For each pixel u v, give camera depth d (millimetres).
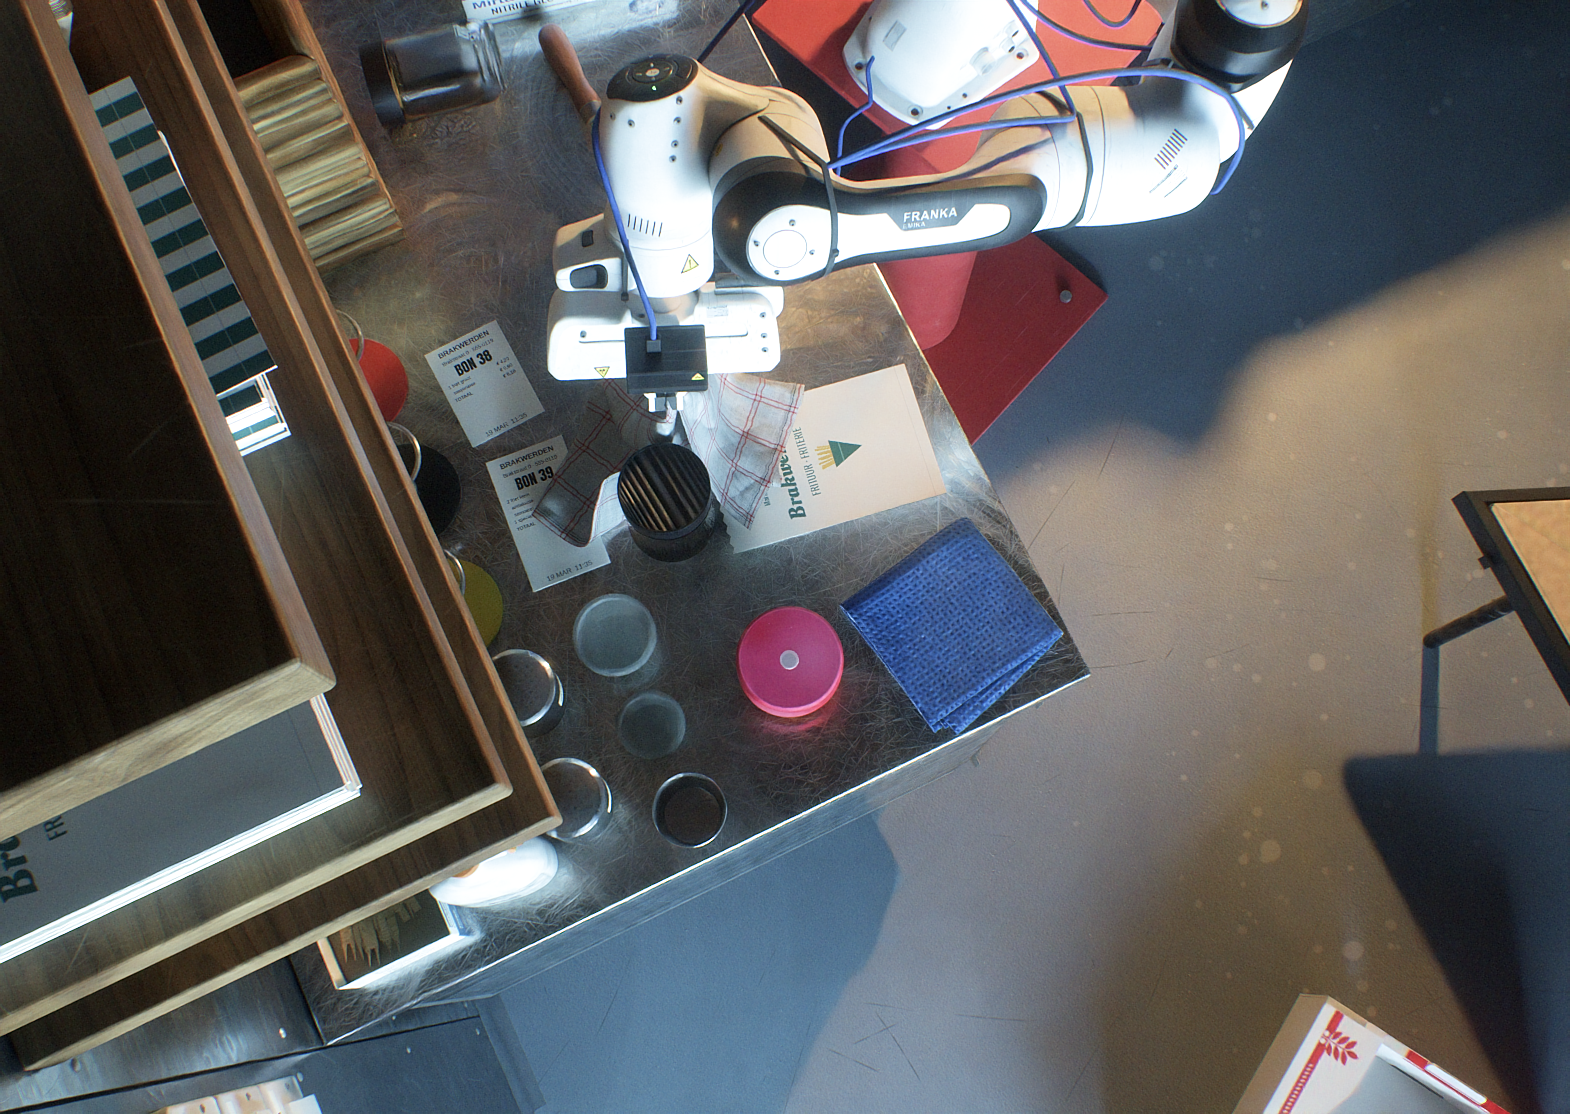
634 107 1227
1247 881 2432
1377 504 2561
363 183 1533
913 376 1652
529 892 1513
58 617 452
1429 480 2570
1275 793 2461
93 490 460
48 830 733
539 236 1682
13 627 452
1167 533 2548
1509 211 2672
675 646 1589
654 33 1734
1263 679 2499
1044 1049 2377
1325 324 2626
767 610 1598
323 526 799
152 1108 1079
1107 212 1320
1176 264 2647
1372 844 2445
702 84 1241
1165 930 2415
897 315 1666
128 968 769
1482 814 2456
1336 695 2494
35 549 456
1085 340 2618
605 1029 2379
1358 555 2543
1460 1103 2307
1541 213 2671
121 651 450
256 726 744
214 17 1376
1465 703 2493
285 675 452
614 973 2396
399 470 1004
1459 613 2524
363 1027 1511
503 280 1672
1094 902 2423
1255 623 2518
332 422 810
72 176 481
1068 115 1271
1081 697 2491
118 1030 944
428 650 786
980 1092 2363
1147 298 2634
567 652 1587
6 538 457
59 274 474
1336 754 2474
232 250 830
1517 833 2450
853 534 1615
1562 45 2739
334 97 1397
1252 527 2551
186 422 465
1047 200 1281
